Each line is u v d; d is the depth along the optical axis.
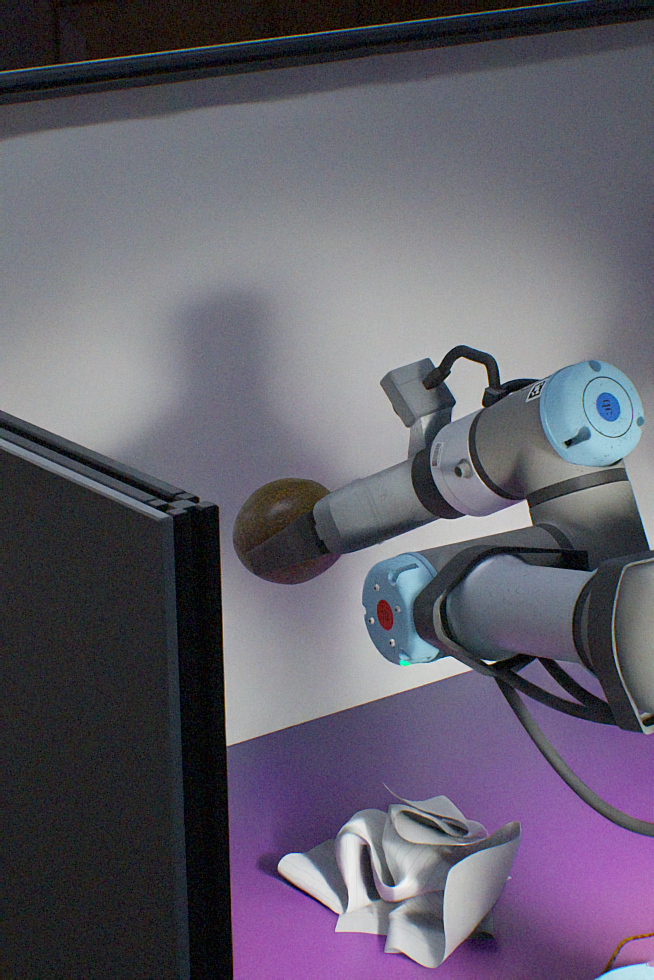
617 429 1.493
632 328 2.311
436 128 2.116
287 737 2.161
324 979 1.768
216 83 1.974
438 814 1.909
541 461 1.503
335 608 2.179
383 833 1.867
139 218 1.962
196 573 0.922
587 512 1.492
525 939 1.818
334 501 1.604
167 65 1.919
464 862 1.767
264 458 2.093
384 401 2.155
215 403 2.049
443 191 2.138
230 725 2.141
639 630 1.254
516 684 1.409
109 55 2.670
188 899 0.952
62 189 1.914
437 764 2.104
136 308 1.981
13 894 1.058
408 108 2.093
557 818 2.003
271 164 2.024
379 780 2.076
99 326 1.964
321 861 1.914
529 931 1.829
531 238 2.210
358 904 1.851
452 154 2.134
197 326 2.020
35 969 1.056
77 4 2.638
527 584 1.371
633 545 1.496
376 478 1.606
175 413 2.028
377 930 1.831
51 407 1.956
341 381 2.122
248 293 2.042
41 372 1.943
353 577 2.183
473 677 2.279
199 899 0.955
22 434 1.009
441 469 1.578
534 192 2.199
